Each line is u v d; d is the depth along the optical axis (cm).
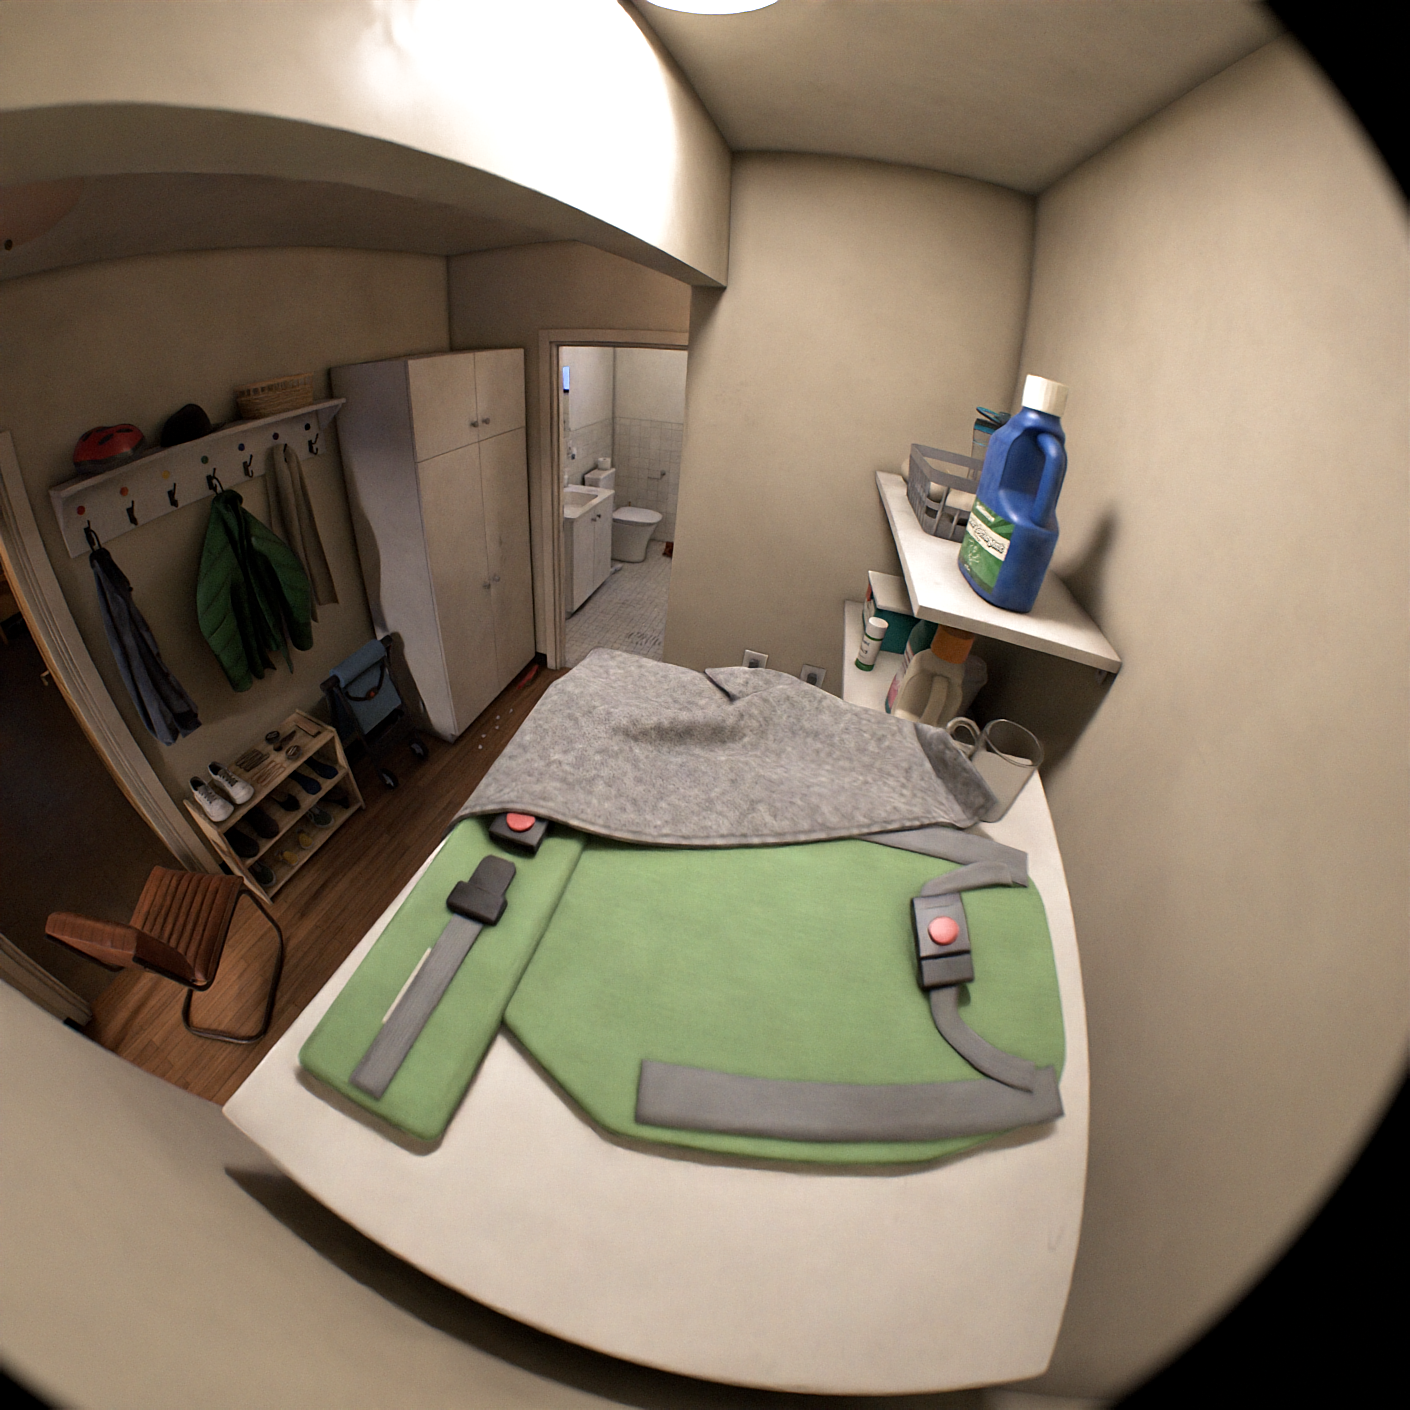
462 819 40.5
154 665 145.2
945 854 36.0
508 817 38.6
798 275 96.8
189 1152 18.4
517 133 30.5
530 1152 21.2
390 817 242.2
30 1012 16.1
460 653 266.0
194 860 184.0
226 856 184.5
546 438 268.3
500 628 298.2
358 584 252.4
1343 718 10.2
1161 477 37.0
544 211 43.0
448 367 200.8
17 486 95.6
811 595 135.1
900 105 48.3
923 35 28.3
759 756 48.5
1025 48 21.5
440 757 279.1
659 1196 18.8
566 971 30.5
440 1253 15.3
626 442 503.8
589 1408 7.8
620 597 436.4
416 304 230.3
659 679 59.3
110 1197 8.1
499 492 262.8
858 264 89.6
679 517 141.1
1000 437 50.8
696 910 34.3
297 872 209.8
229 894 148.3
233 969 163.9
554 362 246.2
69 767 242.9
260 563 179.8
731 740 49.3
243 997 154.6
